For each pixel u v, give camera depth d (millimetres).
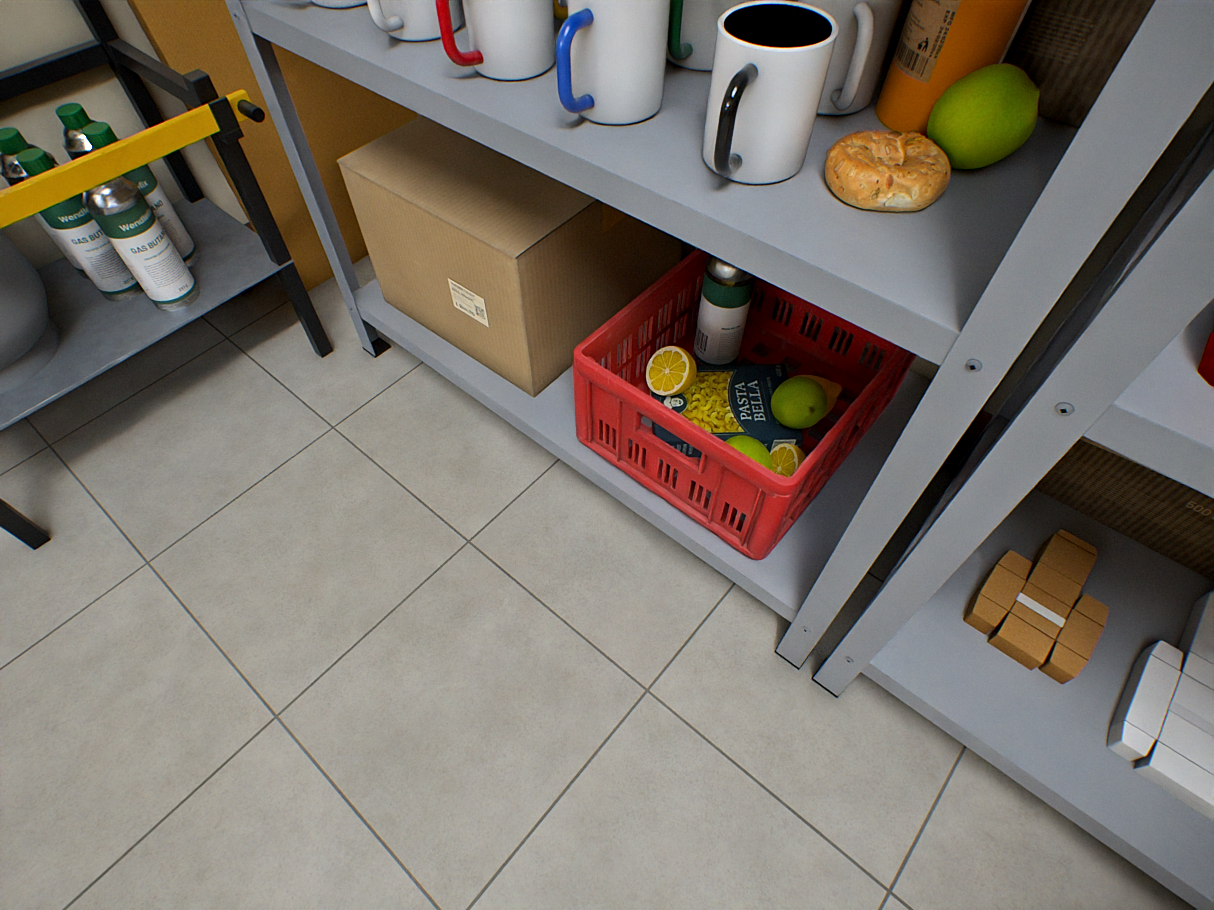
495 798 767
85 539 978
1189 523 754
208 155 1133
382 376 1159
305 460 1055
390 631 887
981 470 467
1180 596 771
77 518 999
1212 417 374
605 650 868
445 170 875
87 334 944
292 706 832
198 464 1054
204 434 1090
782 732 804
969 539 516
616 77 534
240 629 892
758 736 802
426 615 900
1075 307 749
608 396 792
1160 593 774
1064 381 389
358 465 1048
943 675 723
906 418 932
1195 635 719
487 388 978
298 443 1076
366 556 954
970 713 699
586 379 796
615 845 737
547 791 771
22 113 924
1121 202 317
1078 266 346
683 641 873
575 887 715
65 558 960
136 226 868
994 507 480
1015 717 696
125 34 964
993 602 745
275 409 1119
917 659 733
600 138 558
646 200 523
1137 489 769
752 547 777
